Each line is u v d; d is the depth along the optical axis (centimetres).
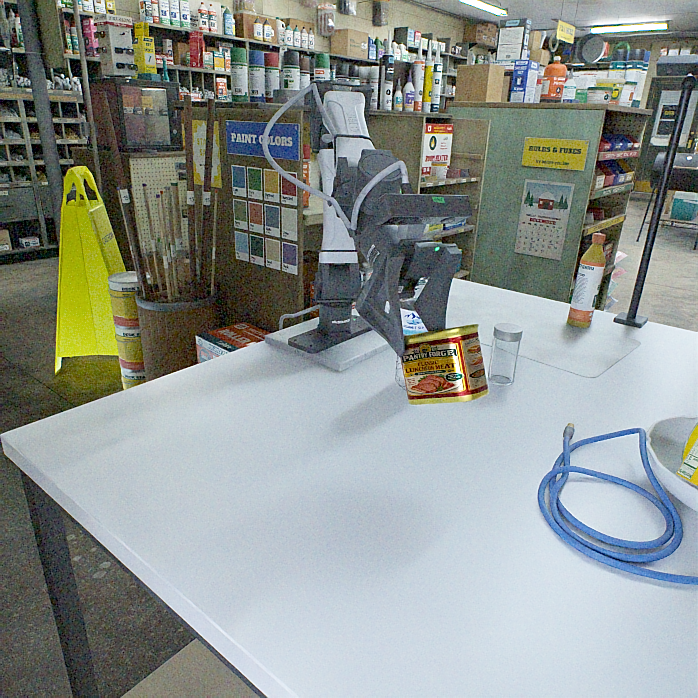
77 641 88.3
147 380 217.9
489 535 59.4
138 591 149.1
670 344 114.5
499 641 47.2
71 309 258.0
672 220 682.5
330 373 95.6
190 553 55.4
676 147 111.3
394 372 96.9
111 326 263.5
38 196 450.8
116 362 283.6
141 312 205.3
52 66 336.9
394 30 786.3
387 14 747.0
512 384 94.1
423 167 262.6
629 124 297.9
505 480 68.6
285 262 194.2
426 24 840.0
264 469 69.0
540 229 270.0
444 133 268.2
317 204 206.1
